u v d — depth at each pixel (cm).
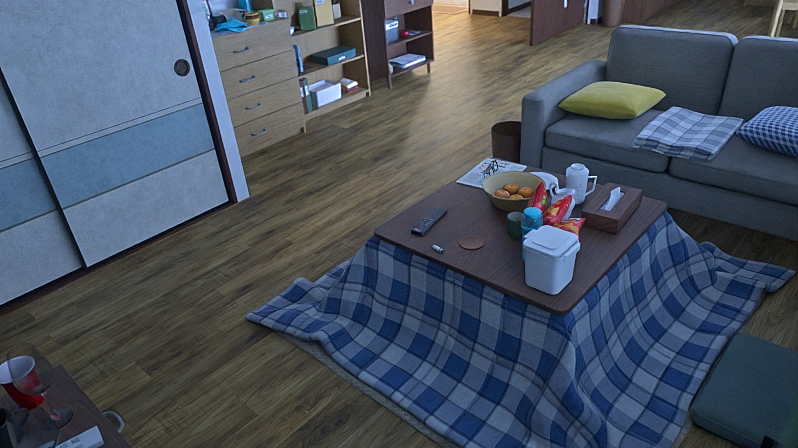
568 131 282.0
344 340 216.0
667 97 301.2
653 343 199.9
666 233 213.0
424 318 206.2
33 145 245.4
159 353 223.9
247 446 182.6
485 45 584.0
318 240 286.2
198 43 284.2
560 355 169.2
